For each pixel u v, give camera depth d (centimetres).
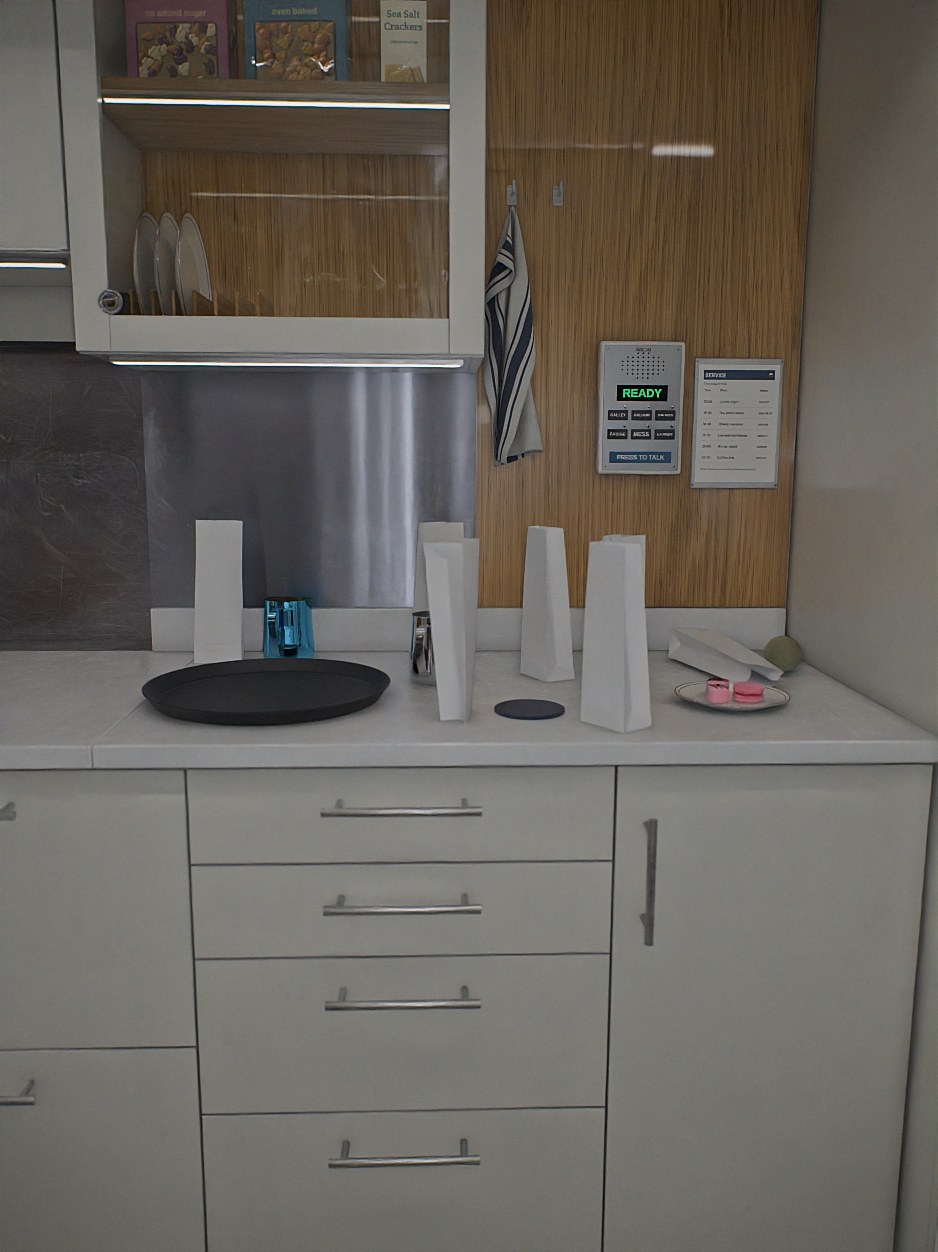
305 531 182.3
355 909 127.1
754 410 181.1
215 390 177.6
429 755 126.5
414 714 140.5
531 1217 140.1
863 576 154.3
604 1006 135.3
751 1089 138.2
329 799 129.1
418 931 132.5
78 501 191.1
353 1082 135.7
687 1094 137.9
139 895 130.2
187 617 183.2
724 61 171.7
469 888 131.8
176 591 183.2
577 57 170.7
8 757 124.5
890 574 145.1
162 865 129.7
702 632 174.8
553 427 180.7
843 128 161.6
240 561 174.1
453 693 136.7
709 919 133.8
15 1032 132.7
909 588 139.3
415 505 182.3
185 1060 134.2
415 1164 133.2
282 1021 133.9
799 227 176.7
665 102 172.4
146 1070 134.3
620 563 128.6
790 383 181.1
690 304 178.1
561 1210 140.1
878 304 148.9
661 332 178.7
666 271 177.0
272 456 179.9
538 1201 139.8
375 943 132.5
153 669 169.1
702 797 130.9
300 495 181.2
